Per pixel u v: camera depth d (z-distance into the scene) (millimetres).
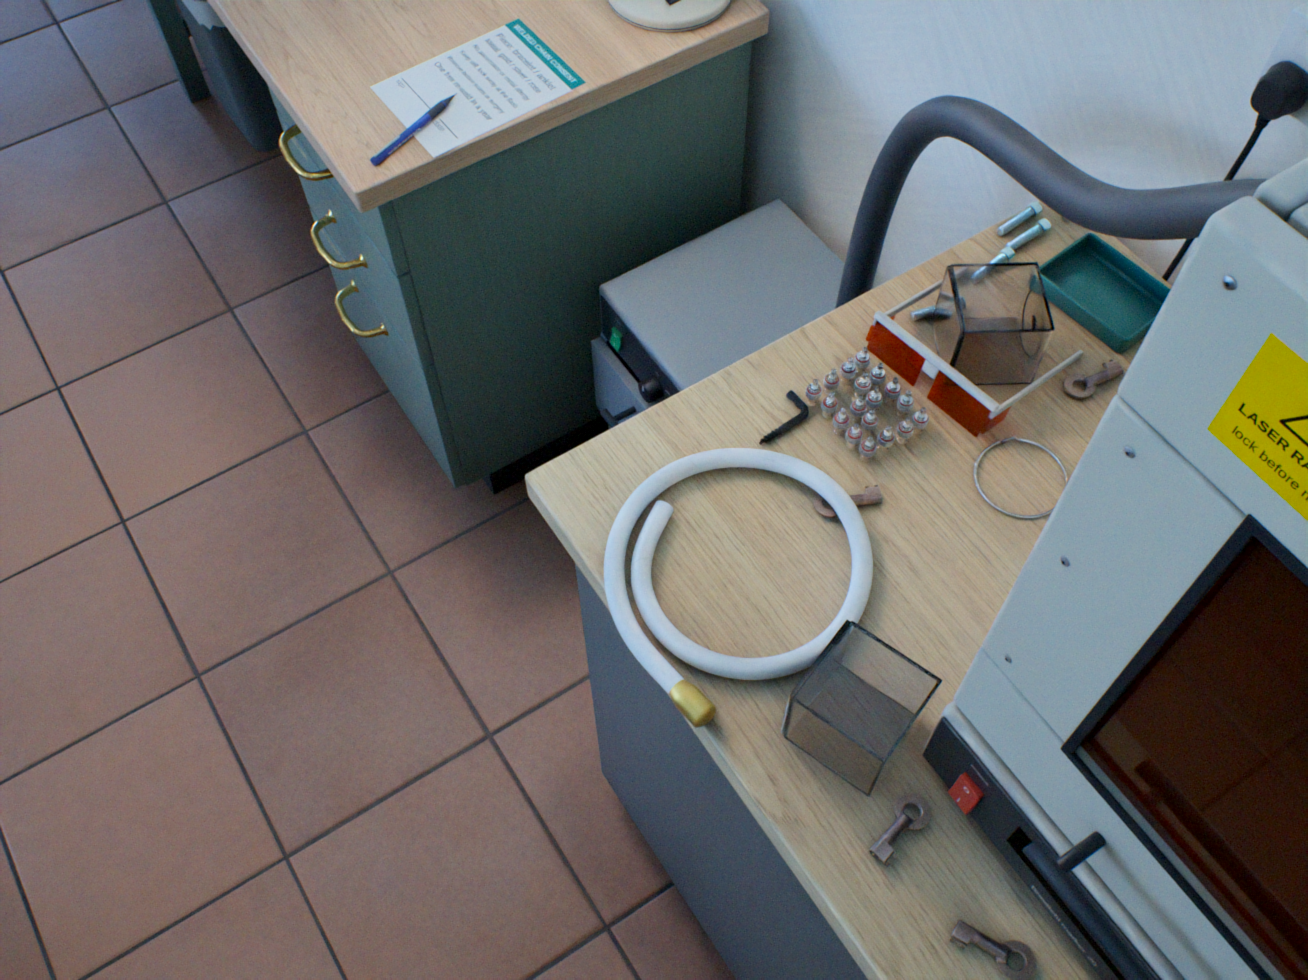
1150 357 490
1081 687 661
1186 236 873
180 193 2405
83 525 2003
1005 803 797
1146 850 685
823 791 890
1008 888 852
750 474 1036
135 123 2513
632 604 972
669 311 1586
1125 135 1146
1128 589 580
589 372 1900
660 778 1321
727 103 1616
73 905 1680
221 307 2249
